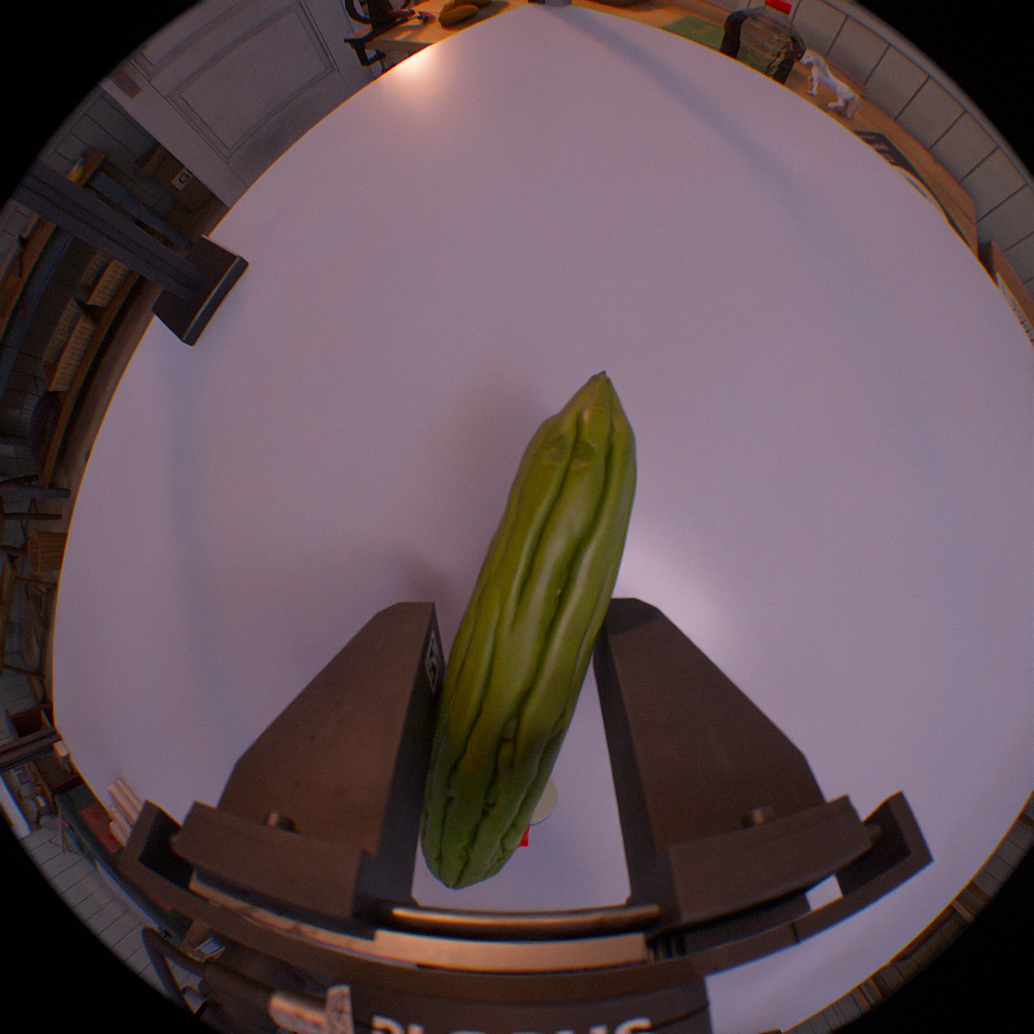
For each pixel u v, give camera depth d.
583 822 0.176
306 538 0.184
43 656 1.216
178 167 0.887
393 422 0.183
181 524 0.188
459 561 0.180
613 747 0.089
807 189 0.174
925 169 0.324
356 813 0.057
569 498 0.095
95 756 0.195
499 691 0.094
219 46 0.421
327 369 0.185
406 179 0.186
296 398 0.186
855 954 0.154
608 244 0.180
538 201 0.182
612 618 0.106
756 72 0.176
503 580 0.096
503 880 0.177
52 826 0.603
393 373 0.183
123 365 1.182
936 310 0.169
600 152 0.181
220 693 0.186
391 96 0.189
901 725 0.167
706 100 0.178
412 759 0.079
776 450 0.175
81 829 0.695
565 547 0.095
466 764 0.096
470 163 0.184
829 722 0.170
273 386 0.186
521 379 0.180
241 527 0.186
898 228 0.170
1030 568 0.159
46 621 1.209
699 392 0.177
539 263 0.181
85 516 0.195
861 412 0.172
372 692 0.084
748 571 0.174
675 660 0.091
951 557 0.167
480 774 0.094
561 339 0.180
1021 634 0.159
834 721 0.170
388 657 0.094
